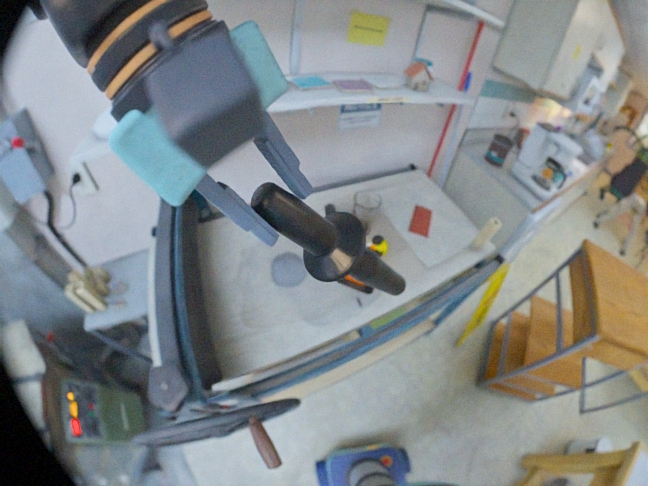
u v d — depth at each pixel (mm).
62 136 281
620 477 288
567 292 1923
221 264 647
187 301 451
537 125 1096
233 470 630
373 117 982
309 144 905
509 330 1305
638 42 1230
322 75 700
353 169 1131
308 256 219
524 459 864
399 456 751
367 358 1101
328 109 845
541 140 1102
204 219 764
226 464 640
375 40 736
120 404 399
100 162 422
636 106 3895
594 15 710
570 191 1863
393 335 657
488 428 1044
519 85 1348
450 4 531
